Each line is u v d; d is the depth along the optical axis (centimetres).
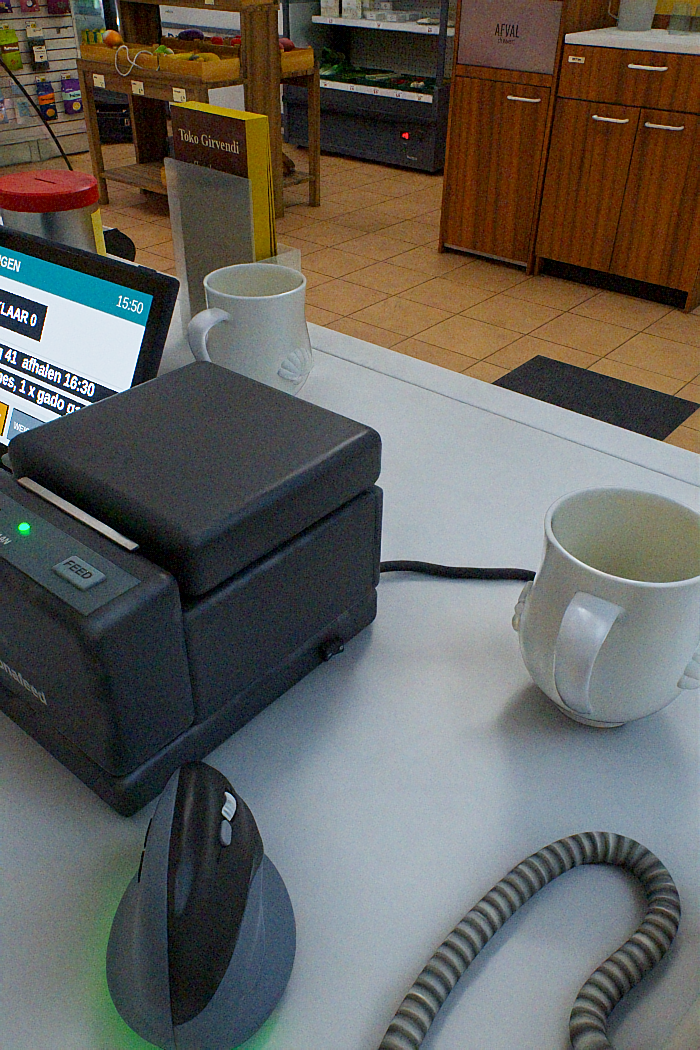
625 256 344.0
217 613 38.4
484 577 55.0
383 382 79.0
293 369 69.2
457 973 33.4
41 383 60.4
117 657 34.4
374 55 582.5
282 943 34.0
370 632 50.9
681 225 325.0
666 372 295.3
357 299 349.8
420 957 34.9
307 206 465.0
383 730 44.7
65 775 42.1
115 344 56.5
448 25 503.2
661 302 349.7
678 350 311.0
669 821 40.4
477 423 72.7
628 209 335.1
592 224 347.0
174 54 397.1
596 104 325.7
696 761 43.3
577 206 347.8
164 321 54.5
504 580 55.1
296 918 36.2
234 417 44.3
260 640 42.0
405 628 51.2
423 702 46.3
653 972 34.5
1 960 34.6
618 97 319.5
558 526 43.4
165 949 29.1
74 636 33.3
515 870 36.9
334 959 34.8
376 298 351.0
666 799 41.4
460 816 40.4
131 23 435.6
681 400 277.1
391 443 69.7
